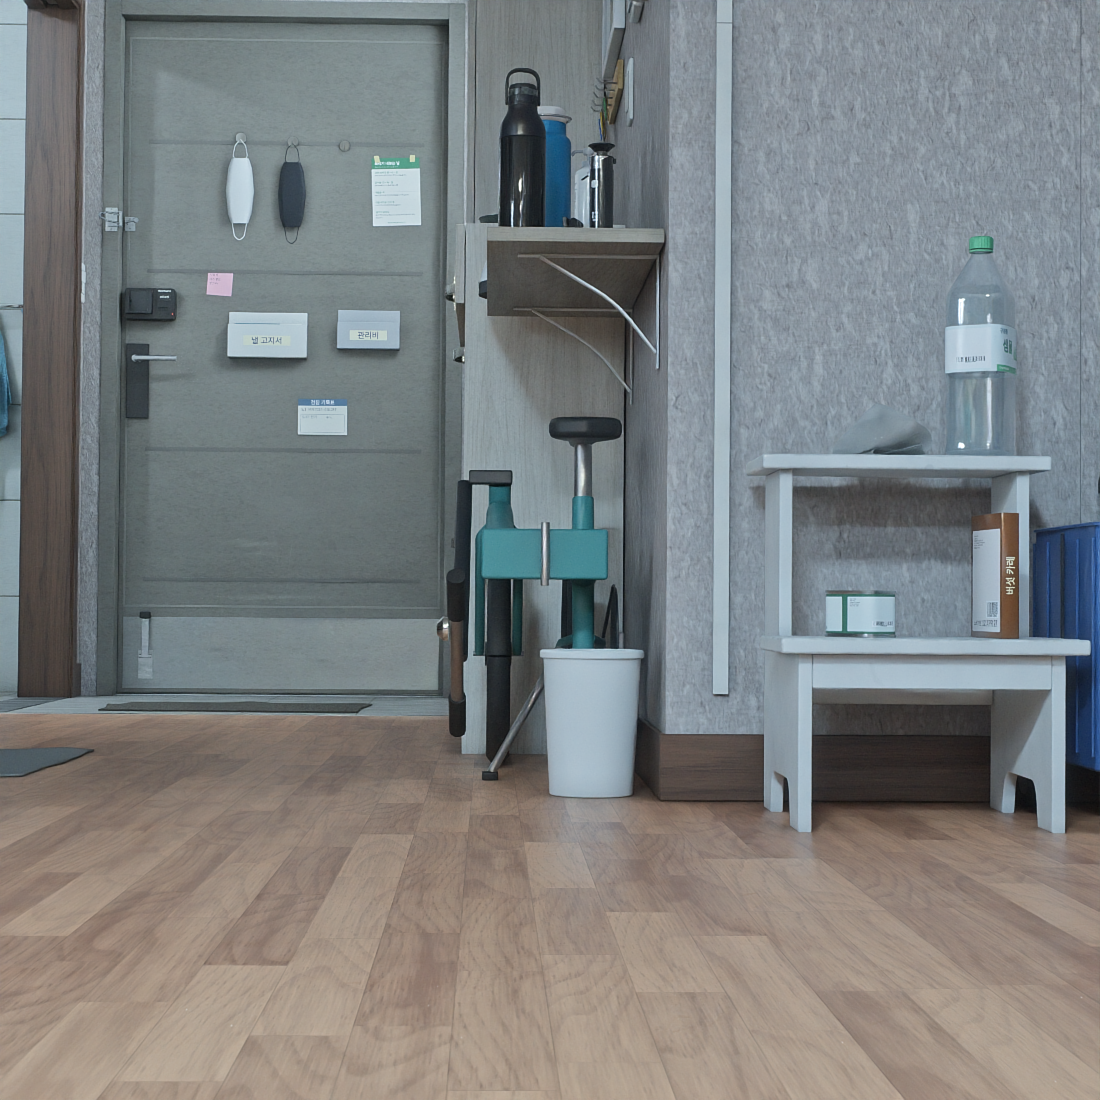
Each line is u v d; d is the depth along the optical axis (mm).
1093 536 2784
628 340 4040
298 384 6488
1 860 2351
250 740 4398
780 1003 1545
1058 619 2952
